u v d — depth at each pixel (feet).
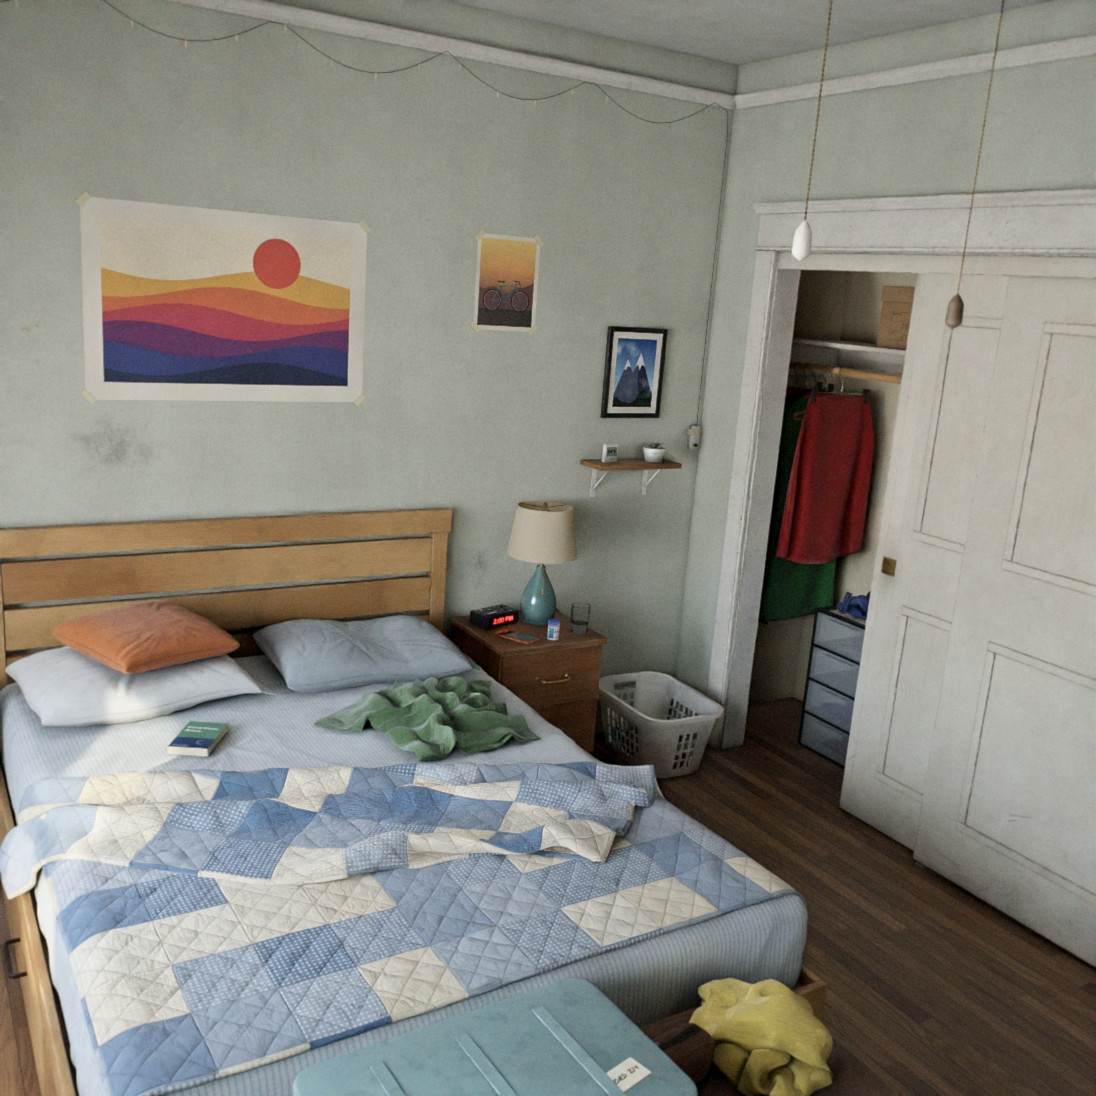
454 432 13.126
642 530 14.972
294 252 11.623
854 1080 6.602
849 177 12.491
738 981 7.279
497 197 12.684
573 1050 5.785
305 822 8.354
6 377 10.499
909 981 10.148
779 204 13.288
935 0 10.471
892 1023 9.529
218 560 11.804
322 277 11.844
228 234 11.231
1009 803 11.228
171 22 10.501
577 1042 5.861
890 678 12.679
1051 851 10.844
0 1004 8.945
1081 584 10.373
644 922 7.412
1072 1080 8.974
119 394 11.060
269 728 10.166
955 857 11.859
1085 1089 8.879
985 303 11.274
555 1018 6.041
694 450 15.108
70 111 10.243
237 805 8.273
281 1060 5.954
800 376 15.796
